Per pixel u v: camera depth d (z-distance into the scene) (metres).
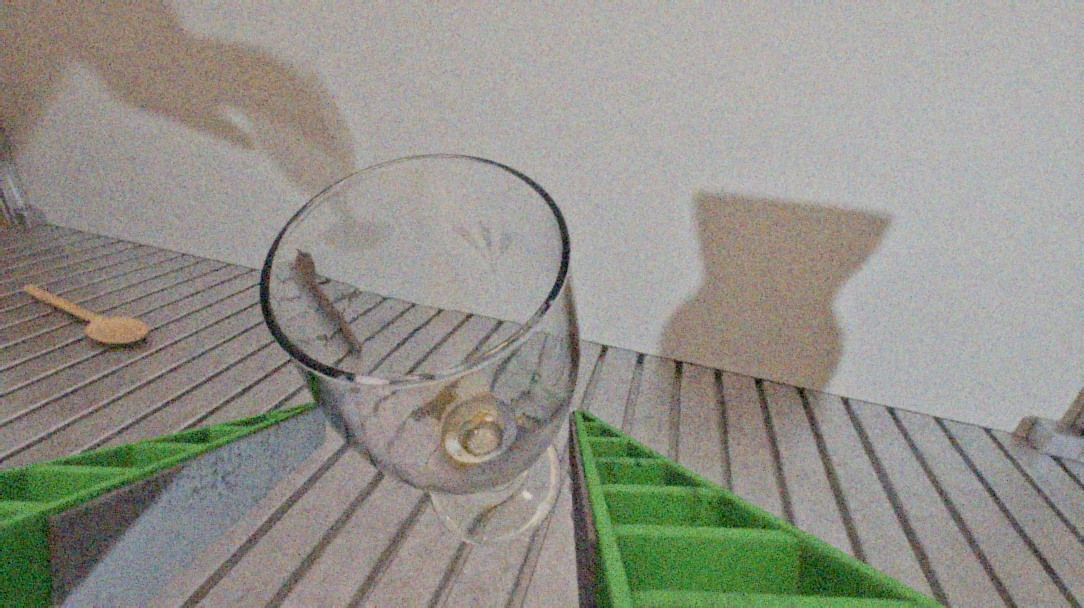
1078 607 0.338
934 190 0.449
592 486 0.074
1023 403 0.498
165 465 0.082
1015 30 0.391
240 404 0.457
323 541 0.340
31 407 0.432
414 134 0.582
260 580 0.305
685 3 0.449
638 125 0.503
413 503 0.369
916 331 0.502
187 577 0.304
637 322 0.592
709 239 0.527
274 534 0.336
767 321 0.544
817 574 0.056
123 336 0.537
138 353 0.520
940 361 0.506
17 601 0.059
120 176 0.757
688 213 0.523
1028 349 0.478
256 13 0.581
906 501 0.412
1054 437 0.476
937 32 0.405
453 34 0.522
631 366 0.576
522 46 0.506
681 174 0.509
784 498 0.418
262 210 0.698
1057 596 0.340
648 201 0.531
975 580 0.347
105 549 0.070
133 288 0.657
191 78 0.645
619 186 0.534
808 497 0.407
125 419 0.427
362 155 0.614
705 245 0.531
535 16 0.491
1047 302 0.457
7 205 0.822
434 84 0.550
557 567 0.330
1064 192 0.422
